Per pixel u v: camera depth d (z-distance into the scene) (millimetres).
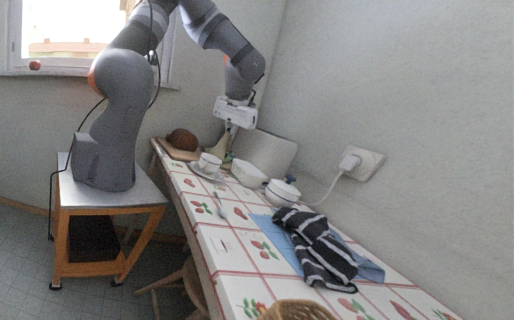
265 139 369
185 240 956
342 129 187
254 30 408
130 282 785
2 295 720
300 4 248
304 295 100
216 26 339
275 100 426
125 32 436
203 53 554
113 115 470
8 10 786
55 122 957
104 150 526
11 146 1126
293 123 345
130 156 529
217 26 337
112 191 542
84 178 579
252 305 119
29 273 854
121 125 473
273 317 80
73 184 576
